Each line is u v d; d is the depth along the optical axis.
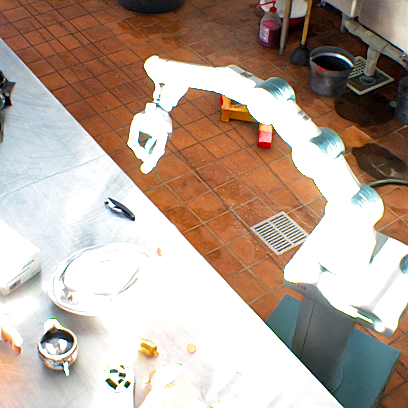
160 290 1.927
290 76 4.308
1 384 1.692
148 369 1.745
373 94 4.216
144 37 4.550
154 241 2.056
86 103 4.017
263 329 1.849
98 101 4.036
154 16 4.748
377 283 1.982
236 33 4.639
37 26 4.594
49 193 2.178
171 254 1.982
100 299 1.819
